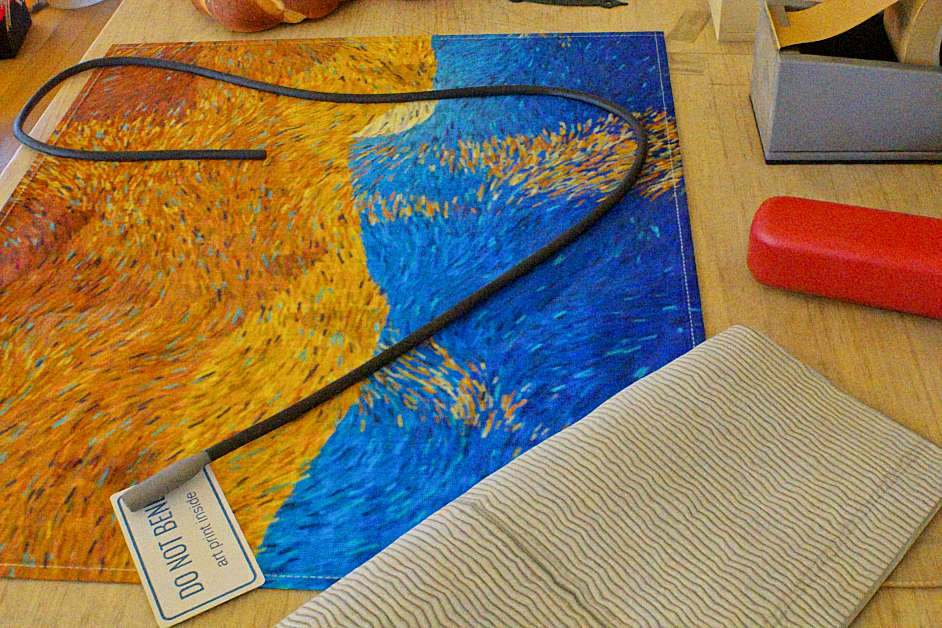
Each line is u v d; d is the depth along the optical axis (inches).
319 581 15.35
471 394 17.96
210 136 24.65
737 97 24.63
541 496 15.36
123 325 19.84
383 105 25.19
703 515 15.38
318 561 15.61
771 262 18.90
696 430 16.38
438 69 26.33
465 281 20.18
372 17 28.83
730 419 16.58
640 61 26.03
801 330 18.70
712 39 26.78
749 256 19.34
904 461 16.08
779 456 16.18
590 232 21.06
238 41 28.15
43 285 20.89
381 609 14.04
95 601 15.37
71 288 20.76
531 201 21.96
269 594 15.30
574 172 22.64
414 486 16.56
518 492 15.42
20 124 25.73
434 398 17.95
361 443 17.29
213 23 29.20
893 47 22.38
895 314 18.85
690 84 25.19
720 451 16.18
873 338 18.43
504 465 16.76
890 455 16.18
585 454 15.89
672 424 16.41
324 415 17.81
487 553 14.71
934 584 14.61
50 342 19.60
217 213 22.33
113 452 17.46
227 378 18.61
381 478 16.72
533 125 24.13
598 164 22.81
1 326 20.03
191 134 24.77
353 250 21.10
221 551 15.81
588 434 16.19
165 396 18.37
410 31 28.07
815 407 16.92
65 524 16.39
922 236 18.22
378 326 19.38
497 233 21.22
